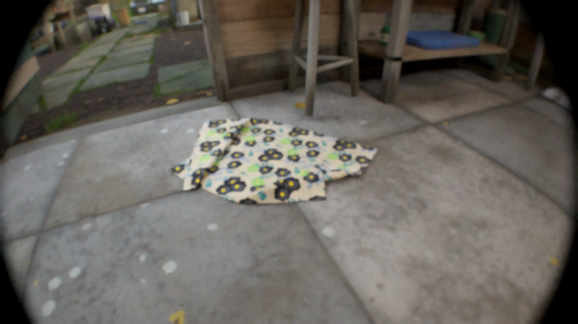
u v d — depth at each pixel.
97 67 1.856
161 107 1.086
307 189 0.611
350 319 0.381
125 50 2.342
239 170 0.690
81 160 0.772
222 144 0.777
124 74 1.587
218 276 0.448
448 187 0.609
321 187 0.614
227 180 0.658
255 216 0.559
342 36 1.155
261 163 0.712
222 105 1.060
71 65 2.082
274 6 0.990
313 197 0.595
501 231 0.493
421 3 1.223
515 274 0.413
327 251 0.484
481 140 0.780
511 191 0.586
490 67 1.325
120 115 1.048
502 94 1.111
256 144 0.793
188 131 0.888
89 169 0.729
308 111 0.894
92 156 0.788
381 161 0.702
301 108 1.006
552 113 0.961
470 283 0.411
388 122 0.888
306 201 0.590
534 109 0.983
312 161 0.710
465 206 0.556
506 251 0.454
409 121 0.891
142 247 0.501
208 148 0.777
